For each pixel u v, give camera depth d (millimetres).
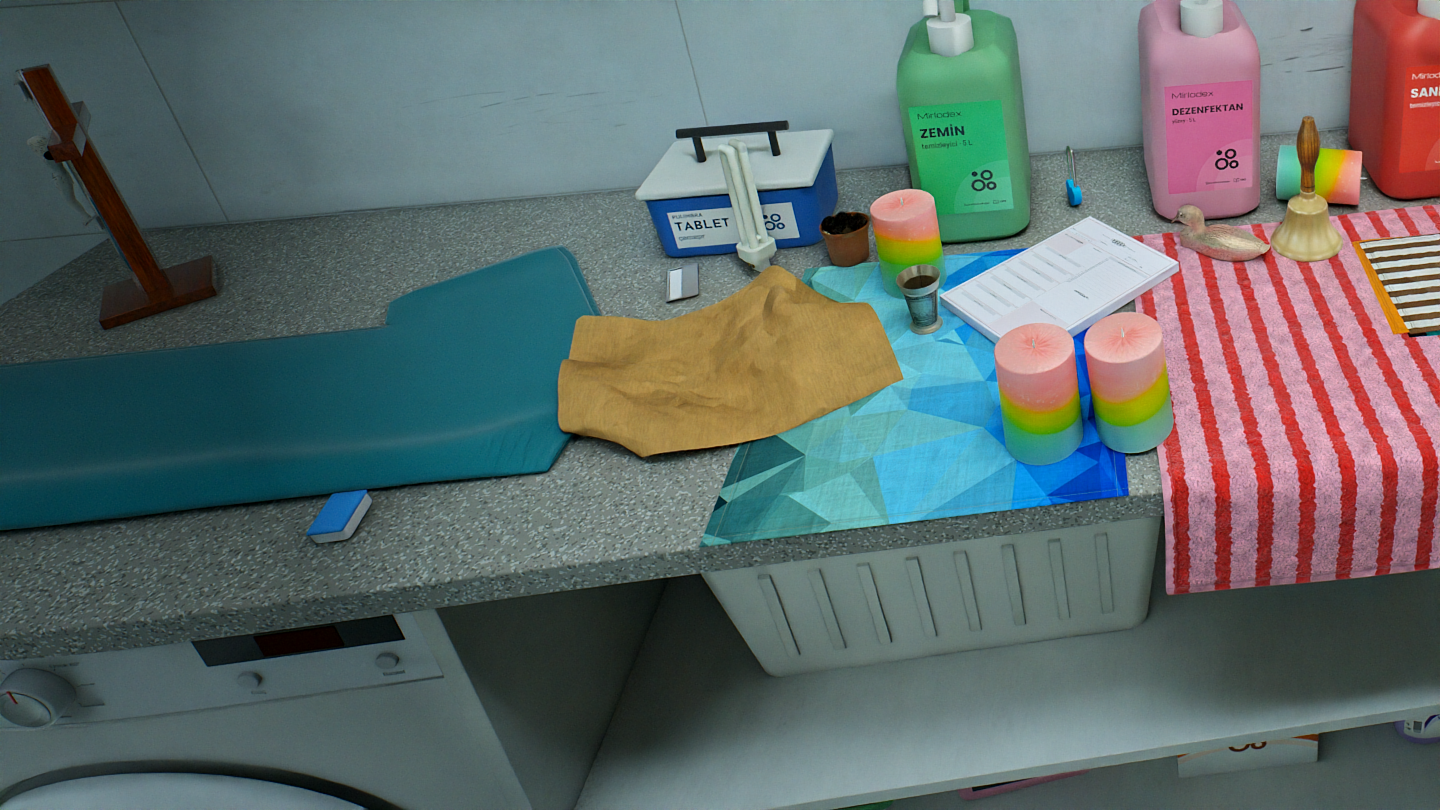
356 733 865
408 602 742
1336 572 843
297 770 874
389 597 737
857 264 1106
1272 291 1036
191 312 1064
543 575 749
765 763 991
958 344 974
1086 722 1019
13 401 924
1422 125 1157
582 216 1227
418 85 1203
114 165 1195
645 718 1038
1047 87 1314
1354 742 1339
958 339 982
